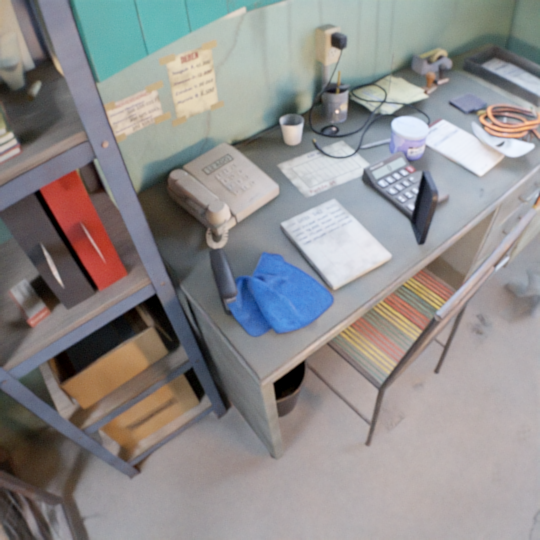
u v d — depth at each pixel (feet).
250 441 4.639
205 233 3.233
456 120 4.005
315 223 3.179
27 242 2.112
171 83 3.139
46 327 2.518
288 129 3.693
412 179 3.384
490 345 5.145
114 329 3.701
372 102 4.073
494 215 3.728
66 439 4.712
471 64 4.792
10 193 1.772
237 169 3.424
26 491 3.524
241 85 3.562
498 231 4.180
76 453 4.606
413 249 3.020
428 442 4.481
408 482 4.234
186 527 4.085
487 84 4.716
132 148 3.298
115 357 3.196
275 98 3.892
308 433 4.657
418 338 2.577
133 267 2.772
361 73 4.381
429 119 3.990
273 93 3.838
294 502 4.202
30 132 1.878
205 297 2.873
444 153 3.635
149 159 3.467
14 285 2.741
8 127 1.712
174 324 3.168
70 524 3.986
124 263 2.798
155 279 2.737
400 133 3.465
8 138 1.703
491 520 3.865
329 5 3.537
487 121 3.989
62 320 2.544
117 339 3.599
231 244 3.149
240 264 3.029
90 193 3.306
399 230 3.139
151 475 4.441
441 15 4.535
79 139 1.842
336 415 4.764
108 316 2.682
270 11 3.236
